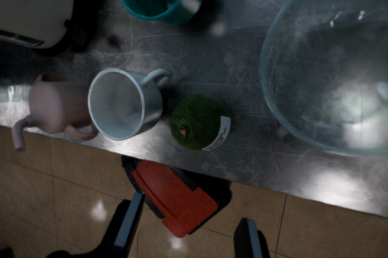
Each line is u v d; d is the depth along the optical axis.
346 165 0.245
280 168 0.275
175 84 0.313
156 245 1.539
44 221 2.079
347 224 1.017
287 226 1.134
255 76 0.267
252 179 0.292
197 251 1.401
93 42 0.361
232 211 1.248
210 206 0.728
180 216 0.782
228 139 0.296
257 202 1.177
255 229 0.132
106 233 0.113
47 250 2.152
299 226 1.109
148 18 0.228
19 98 0.473
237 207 1.231
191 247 1.415
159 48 0.313
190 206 0.761
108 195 1.648
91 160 1.655
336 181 0.251
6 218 2.381
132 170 0.860
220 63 0.281
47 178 1.932
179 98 0.315
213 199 0.720
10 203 2.285
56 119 0.296
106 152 1.575
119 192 1.594
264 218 1.177
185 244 1.431
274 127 0.269
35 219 2.139
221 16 0.270
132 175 0.859
